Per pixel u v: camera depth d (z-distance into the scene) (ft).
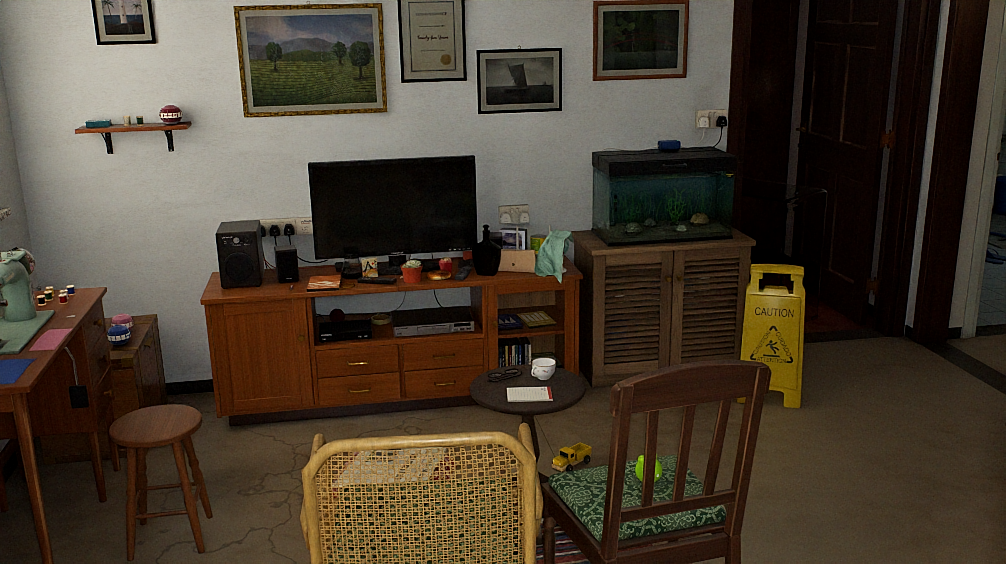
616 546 7.856
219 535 11.025
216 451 13.080
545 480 11.186
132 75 13.559
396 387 13.890
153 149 13.893
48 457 12.743
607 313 14.468
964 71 15.225
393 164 13.705
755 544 10.650
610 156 14.421
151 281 14.432
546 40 14.410
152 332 13.910
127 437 10.201
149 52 13.510
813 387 14.822
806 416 13.819
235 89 13.850
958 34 15.028
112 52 13.428
